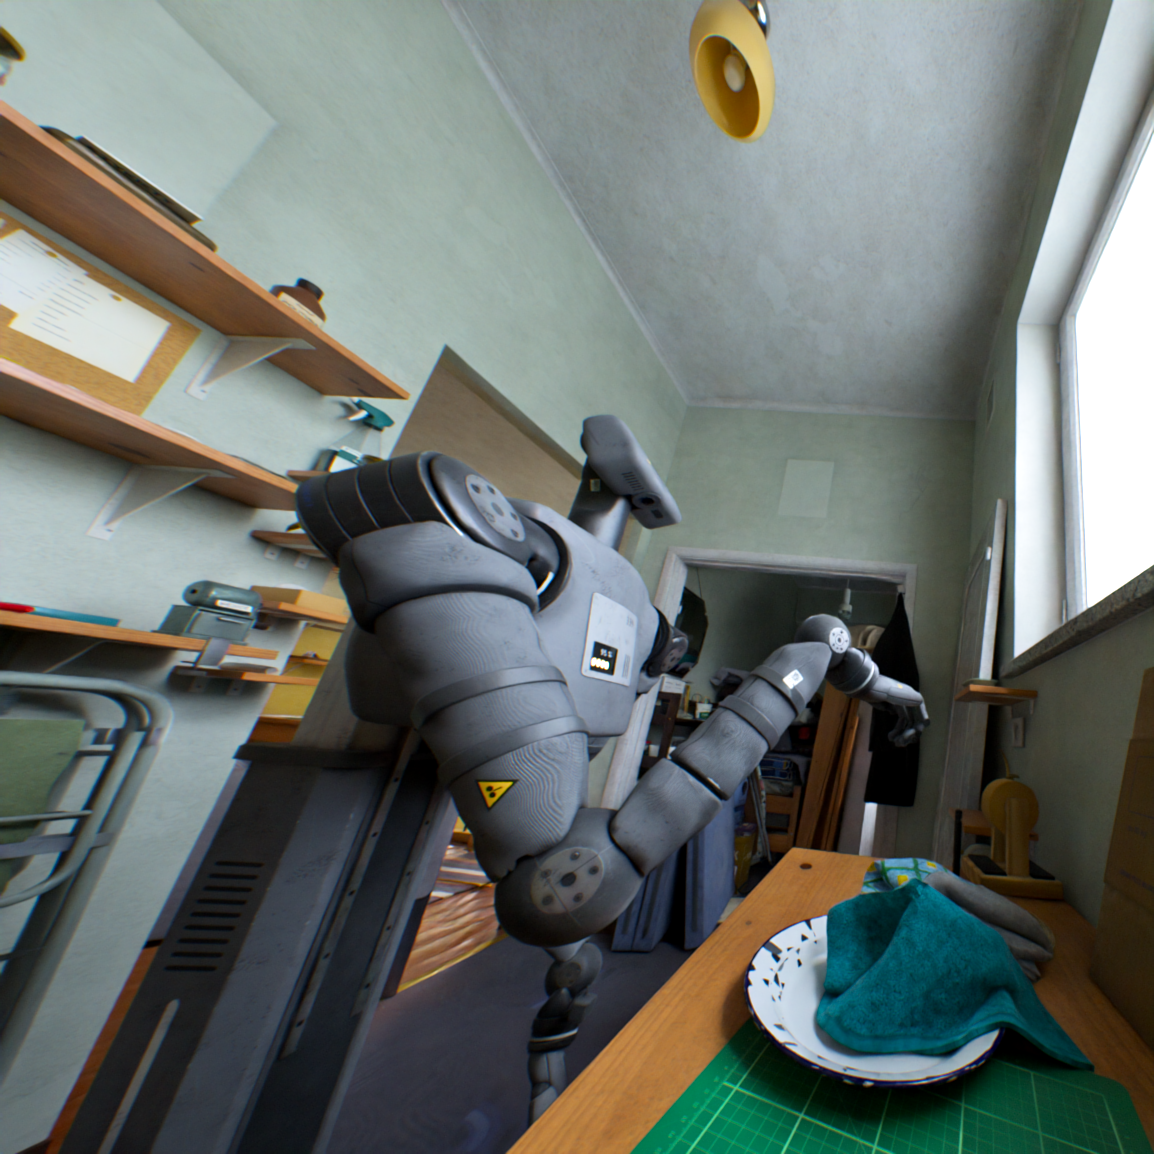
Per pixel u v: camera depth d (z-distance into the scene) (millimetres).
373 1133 857
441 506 296
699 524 2252
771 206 1521
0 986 612
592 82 1265
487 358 1328
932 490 2258
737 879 2265
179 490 792
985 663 1237
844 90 1231
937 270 1672
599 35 1176
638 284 1845
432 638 275
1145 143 959
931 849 1700
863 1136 231
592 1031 1189
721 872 1957
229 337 828
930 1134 237
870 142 1332
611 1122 227
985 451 1934
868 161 1377
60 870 625
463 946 1532
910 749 1798
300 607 860
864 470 2309
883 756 1797
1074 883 674
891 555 2158
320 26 918
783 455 2357
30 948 631
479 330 1297
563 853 266
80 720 715
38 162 568
